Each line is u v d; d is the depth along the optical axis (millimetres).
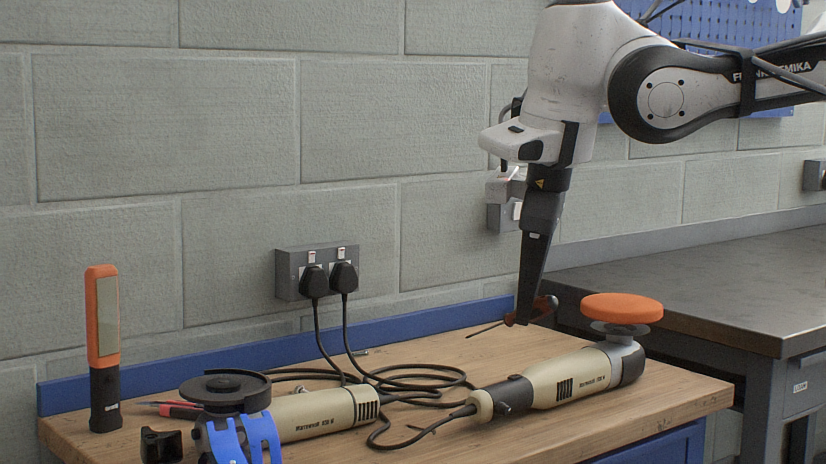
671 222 2428
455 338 1899
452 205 1945
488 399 1411
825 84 995
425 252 1917
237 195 1632
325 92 1713
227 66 1584
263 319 1701
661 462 1616
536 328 1984
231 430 1239
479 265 2018
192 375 1589
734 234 2587
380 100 1793
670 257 2333
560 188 1119
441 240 1940
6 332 1418
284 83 1657
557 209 1101
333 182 1754
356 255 1749
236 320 1666
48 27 1394
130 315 1539
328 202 1751
